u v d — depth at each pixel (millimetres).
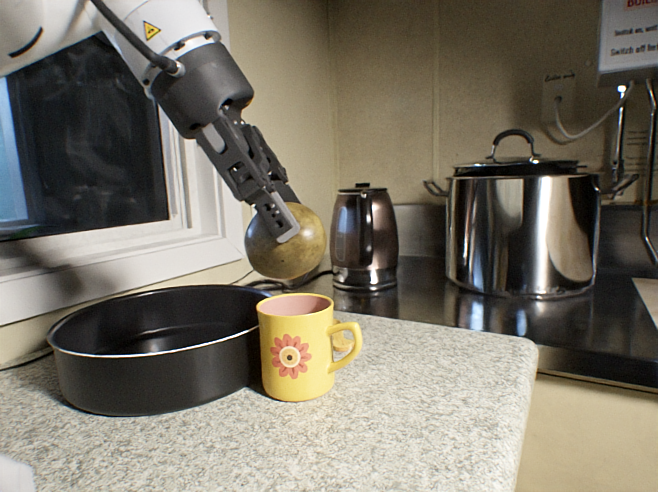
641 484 594
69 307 677
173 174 924
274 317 444
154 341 648
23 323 621
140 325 664
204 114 333
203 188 954
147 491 338
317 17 1265
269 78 1084
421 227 1272
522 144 1112
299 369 452
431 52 1186
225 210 945
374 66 1273
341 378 514
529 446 662
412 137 1252
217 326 697
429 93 1207
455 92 1172
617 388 589
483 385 485
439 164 1226
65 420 444
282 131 1144
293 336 445
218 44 344
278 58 1112
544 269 801
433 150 1225
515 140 1118
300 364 451
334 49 1324
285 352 449
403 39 1217
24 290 603
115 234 836
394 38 1230
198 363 447
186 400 447
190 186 946
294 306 524
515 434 406
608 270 1036
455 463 357
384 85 1267
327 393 480
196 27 329
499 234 818
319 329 455
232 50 963
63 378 463
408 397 465
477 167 856
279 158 1139
